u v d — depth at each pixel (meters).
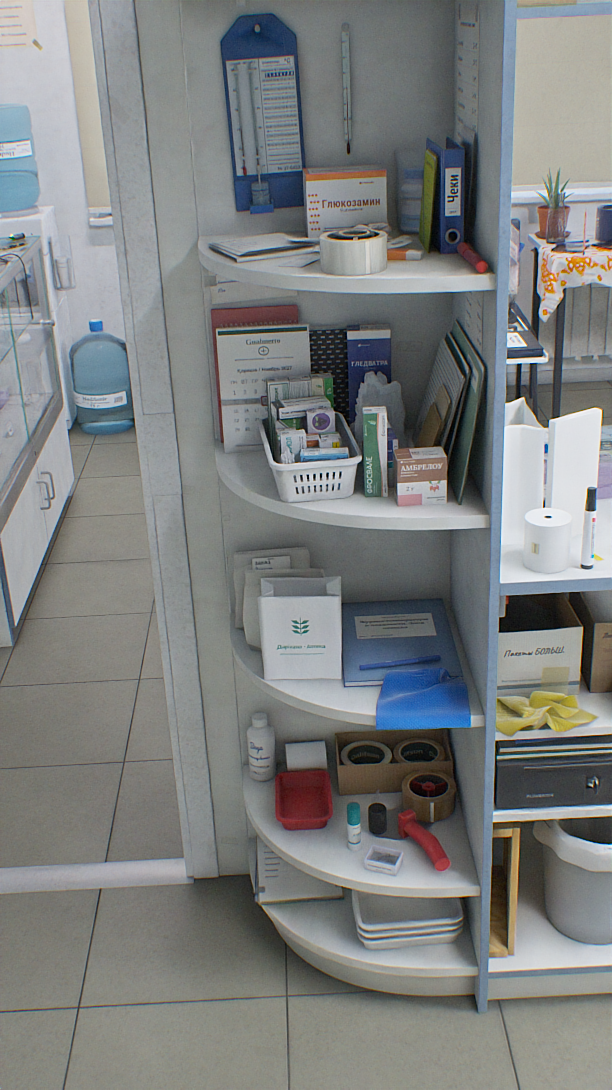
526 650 1.999
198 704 2.372
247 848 2.541
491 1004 2.211
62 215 5.233
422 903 2.269
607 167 5.194
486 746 1.937
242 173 1.932
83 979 2.315
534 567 1.835
